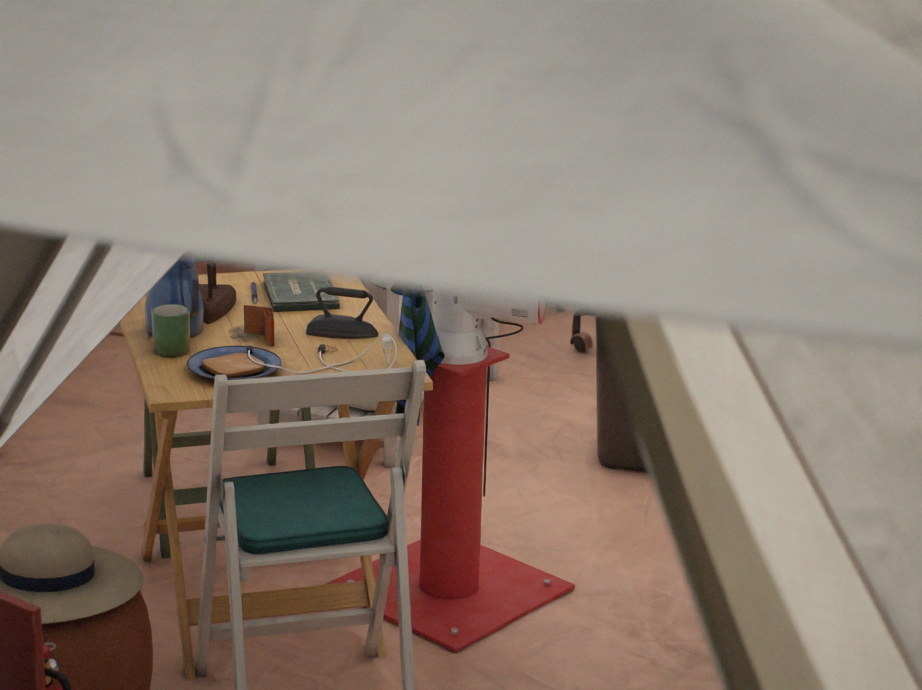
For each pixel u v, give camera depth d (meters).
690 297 0.953
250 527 3.891
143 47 1.668
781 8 1.365
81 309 3.139
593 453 5.483
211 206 1.286
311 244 1.135
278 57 1.584
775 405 2.183
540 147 1.323
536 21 1.498
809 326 0.876
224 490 3.798
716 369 2.125
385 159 1.360
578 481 5.301
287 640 4.431
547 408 5.781
